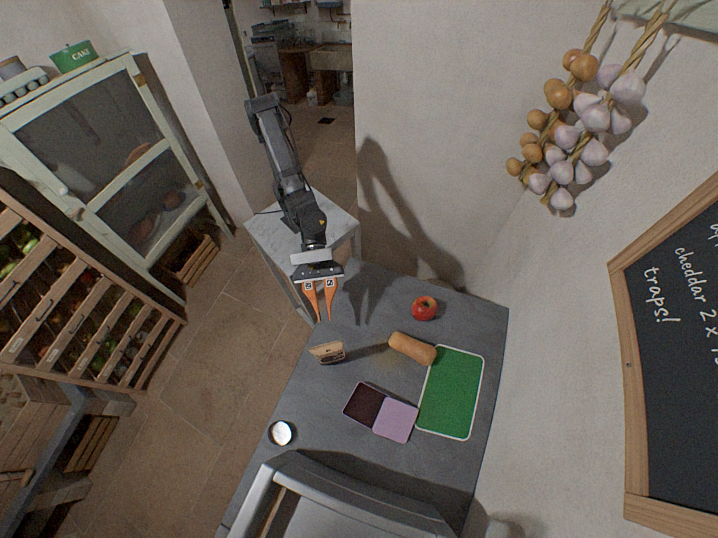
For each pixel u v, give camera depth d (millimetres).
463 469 475
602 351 284
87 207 831
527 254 689
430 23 526
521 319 603
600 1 325
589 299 352
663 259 210
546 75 510
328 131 2941
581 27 383
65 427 774
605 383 256
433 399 572
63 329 763
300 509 353
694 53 174
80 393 878
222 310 1648
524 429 396
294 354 1487
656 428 156
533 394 421
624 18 309
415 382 601
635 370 204
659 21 173
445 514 419
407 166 979
